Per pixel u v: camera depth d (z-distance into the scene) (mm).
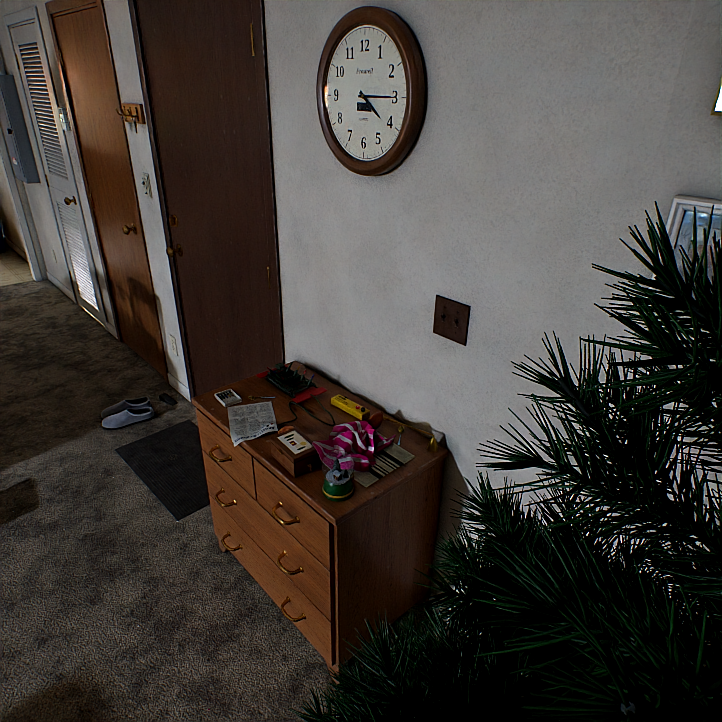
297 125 1691
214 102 2011
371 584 1607
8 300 4613
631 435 252
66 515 2336
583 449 256
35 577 2042
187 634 1840
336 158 1603
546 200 1149
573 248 1137
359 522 1443
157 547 2184
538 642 179
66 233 4169
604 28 968
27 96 3817
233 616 1906
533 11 1051
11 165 4616
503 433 1440
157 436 2864
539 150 1127
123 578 2045
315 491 1438
